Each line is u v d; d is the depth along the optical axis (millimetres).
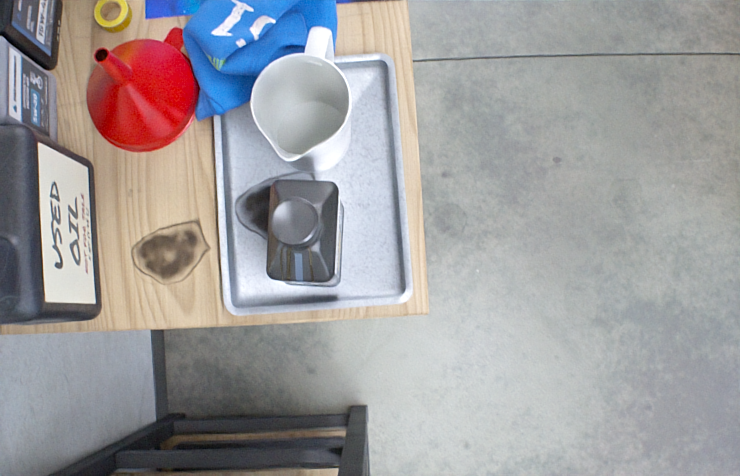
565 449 1793
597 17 1879
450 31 1874
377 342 1813
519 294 1823
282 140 971
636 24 1878
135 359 1586
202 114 966
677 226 1836
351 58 966
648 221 1837
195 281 965
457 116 1857
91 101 945
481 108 1859
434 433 1796
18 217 760
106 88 906
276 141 965
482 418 1799
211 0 969
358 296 956
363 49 989
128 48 938
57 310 815
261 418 1691
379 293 959
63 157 864
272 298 960
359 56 966
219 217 949
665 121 1857
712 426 1796
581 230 1835
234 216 967
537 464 1790
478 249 1831
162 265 966
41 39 925
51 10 952
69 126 981
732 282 1825
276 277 793
